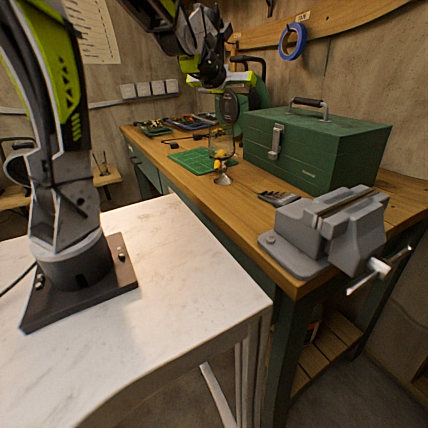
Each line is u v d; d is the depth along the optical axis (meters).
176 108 1.716
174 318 0.302
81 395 0.238
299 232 0.413
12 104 1.280
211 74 0.517
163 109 1.673
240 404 0.508
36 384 0.253
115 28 1.342
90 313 0.313
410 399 0.991
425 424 0.957
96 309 0.318
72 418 0.228
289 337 0.515
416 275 0.774
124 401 0.252
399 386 1.012
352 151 0.542
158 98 1.608
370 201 0.350
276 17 0.937
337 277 0.570
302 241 0.413
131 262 0.374
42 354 0.274
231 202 0.618
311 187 0.616
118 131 1.587
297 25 0.799
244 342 0.349
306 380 0.805
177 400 0.967
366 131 0.531
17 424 0.237
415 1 0.638
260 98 1.008
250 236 0.492
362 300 0.989
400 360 0.942
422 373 0.974
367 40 0.702
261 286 0.499
